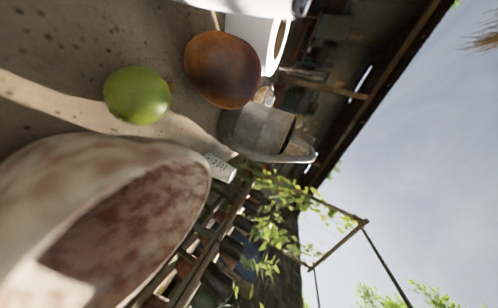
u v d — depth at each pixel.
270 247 3.359
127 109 0.124
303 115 5.779
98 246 0.127
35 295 0.076
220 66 0.169
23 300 0.070
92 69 0.124
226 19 0.245
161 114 0.148
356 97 3.124
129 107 0.123
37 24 0.093
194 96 0.256
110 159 0.068
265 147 0.345
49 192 0.053
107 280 0.112
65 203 0.051
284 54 3.141
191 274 0.567
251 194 1.270
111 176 0.062
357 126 3.292
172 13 0.165
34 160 0.085
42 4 0.092
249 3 0.093
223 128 0.378
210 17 0.216
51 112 0.113
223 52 0.165
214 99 0.208
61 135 0.116
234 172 0.409
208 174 0.161
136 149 0.079
